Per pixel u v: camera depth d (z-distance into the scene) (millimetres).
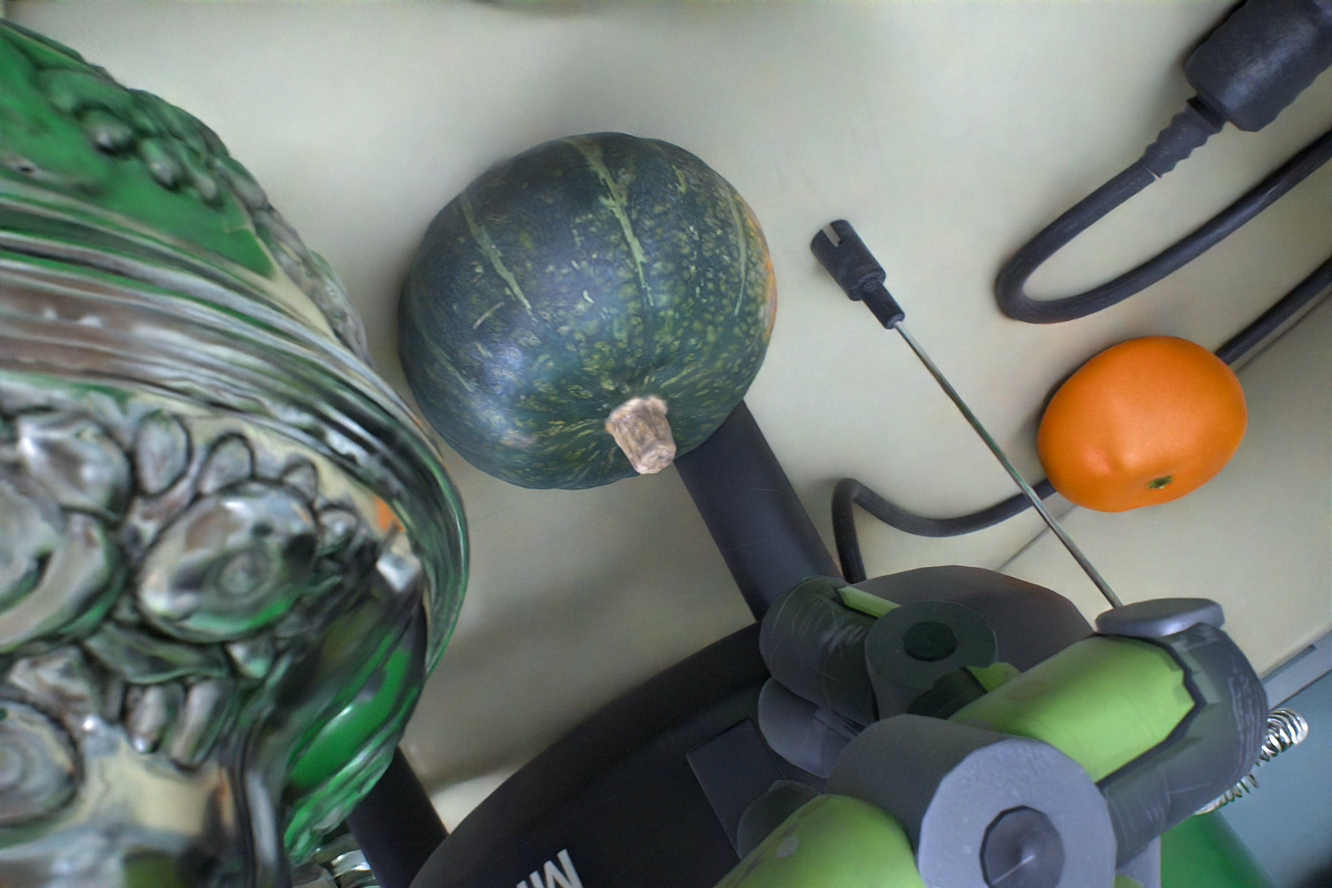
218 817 87
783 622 149
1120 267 395
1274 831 525
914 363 378
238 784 91
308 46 194
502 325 207
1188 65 309
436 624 119
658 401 227
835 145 276
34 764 74
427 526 105
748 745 230
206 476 78
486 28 207
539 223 206
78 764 78
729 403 237
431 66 208
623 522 368
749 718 231
